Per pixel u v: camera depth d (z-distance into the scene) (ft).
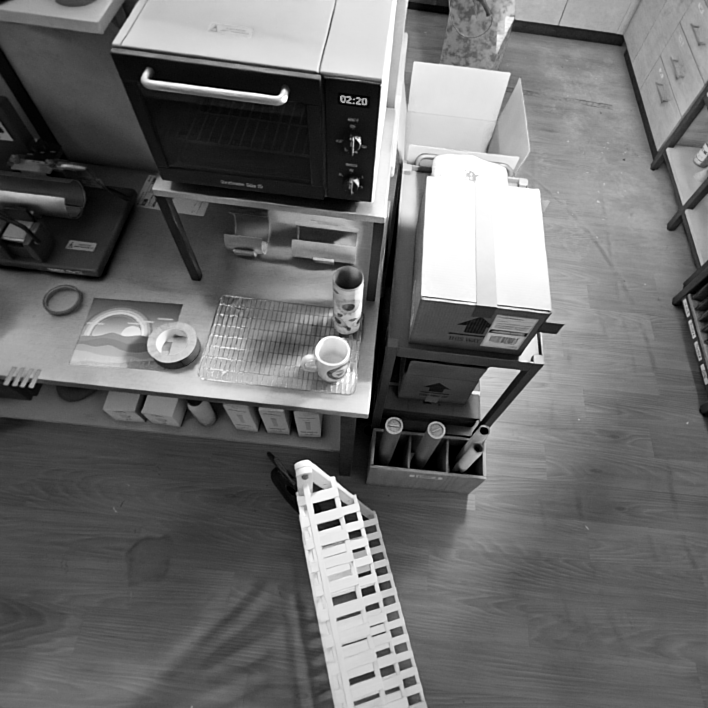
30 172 4.080
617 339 7.621
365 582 4.129
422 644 5.396
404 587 5.658
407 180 5.186
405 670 4.942
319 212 3.447
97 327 4.027
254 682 5.097
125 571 5.489
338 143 2.972
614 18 11.154
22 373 3.778
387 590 5.283
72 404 5.699
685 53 8.867
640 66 10.452
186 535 5.725
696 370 7.468
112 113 4.405
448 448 5.667
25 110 4.419
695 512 6.389
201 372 3.914
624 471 6.579
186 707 4.947
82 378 3.802
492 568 5.841
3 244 3.989
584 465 6.571
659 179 9.556
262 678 5.119
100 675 5.012
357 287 3.564
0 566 5.406
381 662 3.861
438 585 5.700
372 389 6.845
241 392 3.861
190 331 3.944
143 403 5.567
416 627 5.471
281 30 2.753
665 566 6.025
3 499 5.740
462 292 3.638
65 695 4.908
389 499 6.130
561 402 7.003
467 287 3.666
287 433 5.711
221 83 2.644
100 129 4.571
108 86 4.169
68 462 6.009
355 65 2.654
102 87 4.182
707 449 6.842
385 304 6.889
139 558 5.565
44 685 4.932
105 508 5.790
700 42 8.306
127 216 4.545
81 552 5.543
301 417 5.156
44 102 4.361
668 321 7.879
